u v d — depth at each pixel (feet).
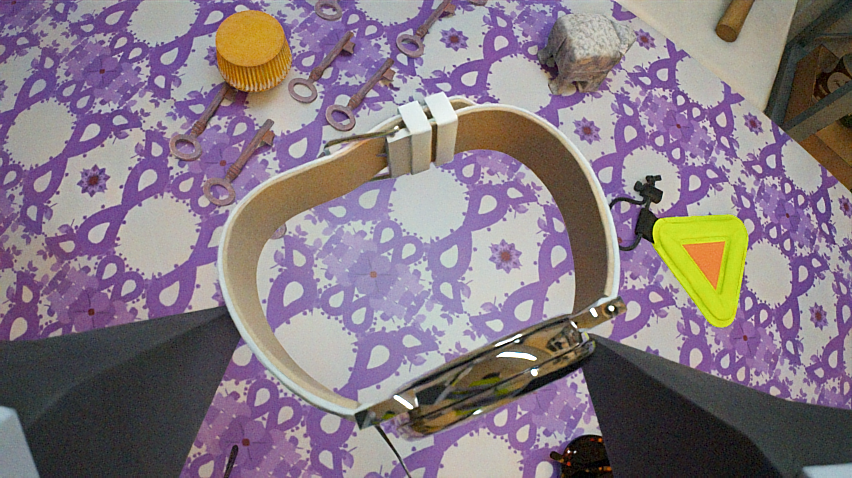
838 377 1.305
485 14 1.471
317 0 1.396
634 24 1.563
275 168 1.227
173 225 1.148
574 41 1.249
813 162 1.531
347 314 1.151
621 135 1.415
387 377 1.124
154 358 0.205
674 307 1.282
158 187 1.169
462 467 1.090
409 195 1.259
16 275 1.053
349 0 1.412
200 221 1.161
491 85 1.394
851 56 2.401
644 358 0.263
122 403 0.179
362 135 0.300
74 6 1.281
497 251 1.251
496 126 0.333
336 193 0.342
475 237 1.253
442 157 0.349
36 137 1.155
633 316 1.256
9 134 1.145
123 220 1.132
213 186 1.190
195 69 1.275
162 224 1.145
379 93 1.332
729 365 1.259
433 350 1.157
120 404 0.178
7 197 1.100
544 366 0.221
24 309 1.035
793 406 0.184
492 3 1.489
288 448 1.048
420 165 0.346
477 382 0.220
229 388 1.065
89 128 1.184
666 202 1.373
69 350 0.182
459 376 0.223
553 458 1.082
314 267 1.171
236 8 1.350
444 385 0.226
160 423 0.212
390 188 1.257
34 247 1.078
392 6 1.427
